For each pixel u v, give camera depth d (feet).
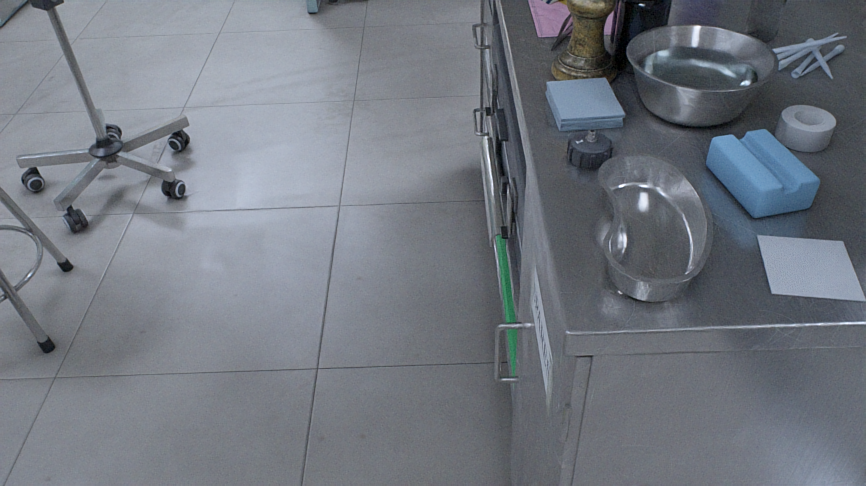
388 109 8.195
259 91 8.623
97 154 7.010
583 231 2.178
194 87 8.759
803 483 2.381
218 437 4.994
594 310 1.934
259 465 4.816
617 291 1.984
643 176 2.298
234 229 6.690
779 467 2.316
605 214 2.235
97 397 5.294
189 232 6.683
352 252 6.385
